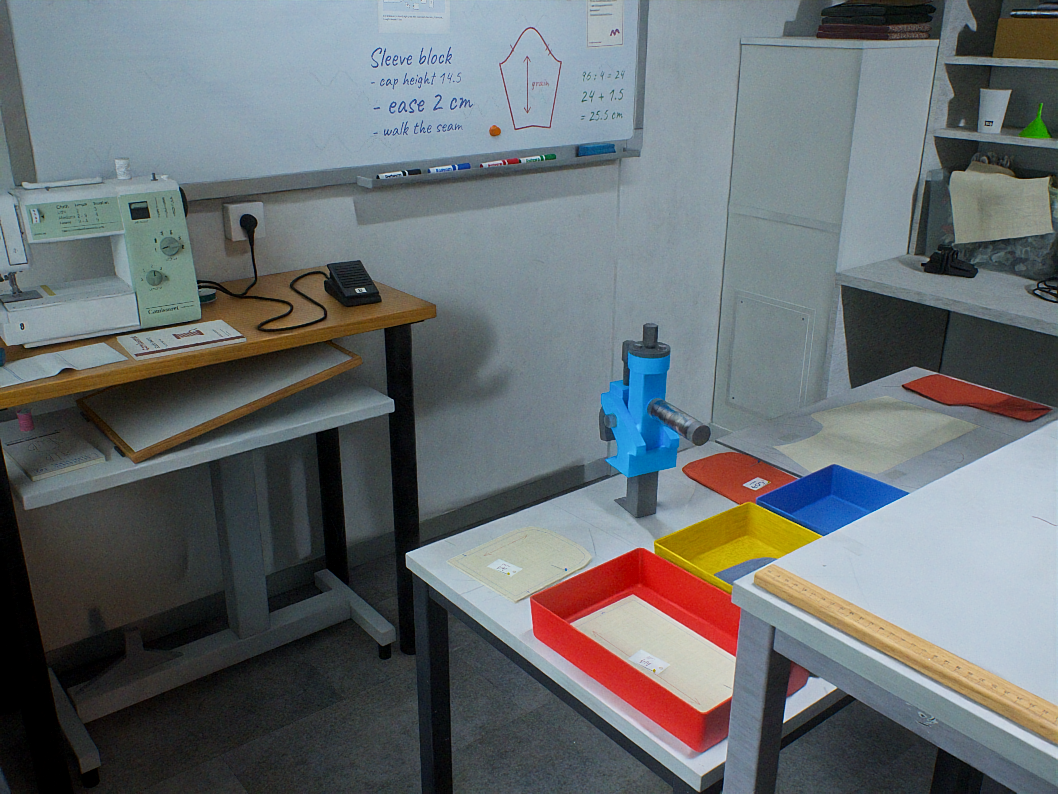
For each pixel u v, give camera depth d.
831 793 2.063
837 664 0.890
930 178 3.289
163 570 2.519
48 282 2.149
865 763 2.146
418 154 2.591
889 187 3.203
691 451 1.865
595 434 3.378
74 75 2.033
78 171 2.091
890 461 1.825
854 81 2.955
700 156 3.281
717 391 3.672
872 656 0.846
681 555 1.473
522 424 3.152
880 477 1.765
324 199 2.498
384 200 2.606
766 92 3.208
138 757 2.153
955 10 3.098
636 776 2.106
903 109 3.125
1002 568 0.980
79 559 2.373
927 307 3.523
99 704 2.182
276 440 2.057
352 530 2.855
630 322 3.303
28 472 1.835
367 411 2.178
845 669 0.884
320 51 2.344
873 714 2.295
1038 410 2.052
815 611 0.897
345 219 2.551
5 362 1.834
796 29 3.393
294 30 2.291
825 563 0.988
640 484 1.597
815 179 3.137
